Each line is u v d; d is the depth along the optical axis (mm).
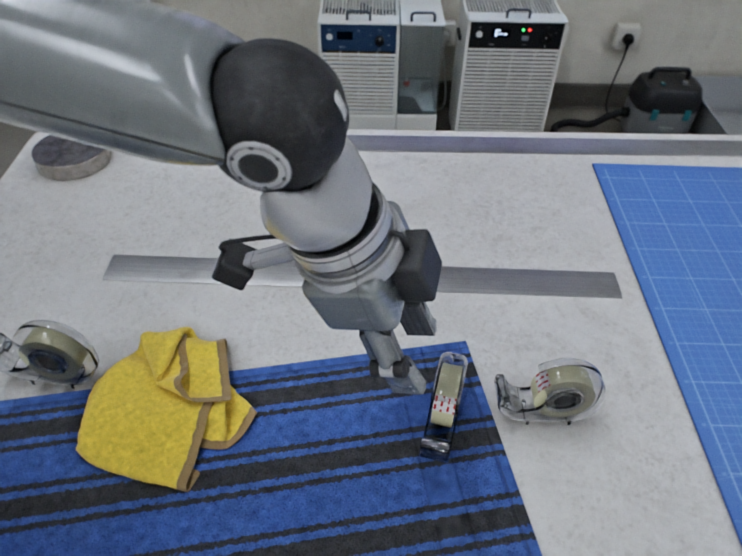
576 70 2416
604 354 648
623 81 2449
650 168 890
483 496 530
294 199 298
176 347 621
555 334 667
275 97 266
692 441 576
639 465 558
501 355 645
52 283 706
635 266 742
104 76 259
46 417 577
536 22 1945
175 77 262
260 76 267
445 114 2455
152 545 495
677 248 766
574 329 672
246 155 276
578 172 884
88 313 675
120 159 884
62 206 805
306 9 2248
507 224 798
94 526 505
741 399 608
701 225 799
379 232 343
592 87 2454
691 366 635
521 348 652
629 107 2304
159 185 842
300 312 682
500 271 731
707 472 554
